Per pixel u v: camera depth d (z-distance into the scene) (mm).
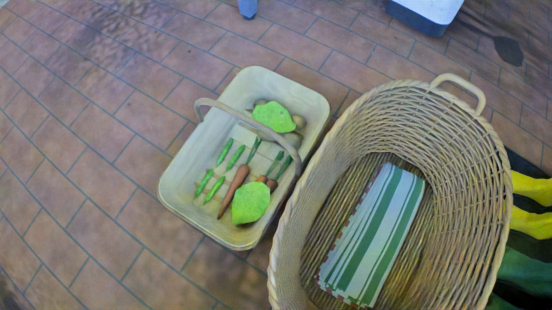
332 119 823
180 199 682
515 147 798
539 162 779
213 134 744
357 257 648
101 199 727
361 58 911
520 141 806
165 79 874
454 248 576
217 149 776
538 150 795
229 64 895
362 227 674
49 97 855
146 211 718
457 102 571
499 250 454
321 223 704
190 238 695
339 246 662
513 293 628
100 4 1030
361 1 1023
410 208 679
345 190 734
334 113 830
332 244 683
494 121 832
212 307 634
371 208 692
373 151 773
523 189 700
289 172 706
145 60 905
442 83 882
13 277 632
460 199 630
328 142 530
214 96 849
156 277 656
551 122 839
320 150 523
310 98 748
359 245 659
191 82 869
